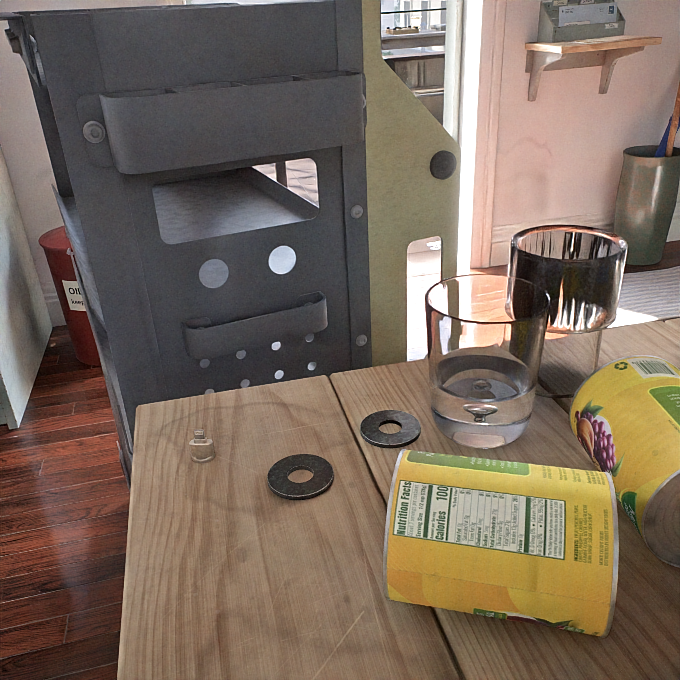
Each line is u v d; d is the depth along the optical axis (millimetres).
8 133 2185
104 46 626
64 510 1564
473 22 2416
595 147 2688
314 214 1037
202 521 415
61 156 1237
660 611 341
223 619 349
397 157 794
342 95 679
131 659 331
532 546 299
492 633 334
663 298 2414
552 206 2759
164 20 638
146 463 470
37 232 2337
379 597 356
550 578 297
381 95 754
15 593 1352
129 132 611
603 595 292
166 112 616
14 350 1952
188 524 413
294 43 696
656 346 583
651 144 2740
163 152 629
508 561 301
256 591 364
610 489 310
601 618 297
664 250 2850
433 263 2856
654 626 334
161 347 769
